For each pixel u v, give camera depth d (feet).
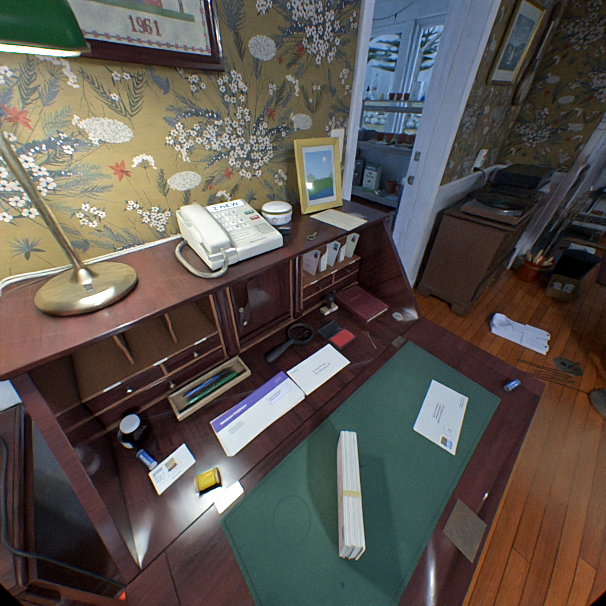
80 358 1.957
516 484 3.799
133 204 2.069
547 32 5.729
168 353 2.010
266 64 2.268
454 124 4.948
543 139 6.931
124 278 1.635
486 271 6.452
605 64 5.869
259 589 1.319
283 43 2.287
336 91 2.872
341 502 1.435
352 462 1.524
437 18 10.076
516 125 7.201
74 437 1.358
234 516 1.534
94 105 1.693
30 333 1.350
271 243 2.056
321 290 3.019
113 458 1.748
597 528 3.449
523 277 7.981
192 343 2.098
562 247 9.658
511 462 1.799
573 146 6.610
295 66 2.445
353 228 2.498
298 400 2.126
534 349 5.780
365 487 1.659
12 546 1.419
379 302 3.088
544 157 7.034
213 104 2.131
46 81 1.533
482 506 1.603
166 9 1.691
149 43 1.706
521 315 6.762
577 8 5.869
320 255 2.823
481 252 5.834
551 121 6.722
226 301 2.133
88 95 1.659
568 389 5.058
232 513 1.545
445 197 6.366
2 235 1.685
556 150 6.836
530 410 2.101
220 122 2.226
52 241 1.849
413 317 2.972
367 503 1.594
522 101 6.870
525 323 6.521
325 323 2.875
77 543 1.980
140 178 2.023
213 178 2.401
